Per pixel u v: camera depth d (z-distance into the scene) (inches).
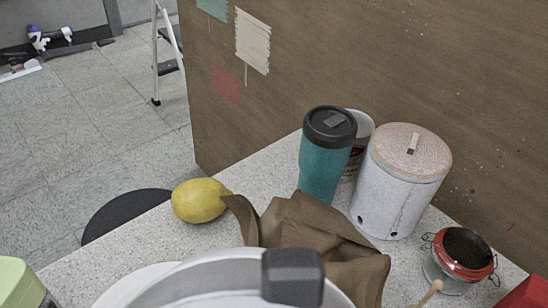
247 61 38.85
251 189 25.91
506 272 22.45
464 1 19.81
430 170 19.60
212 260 3.61
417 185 19.72
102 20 95.40
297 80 33.74
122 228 22.92
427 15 21.71
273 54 34.87
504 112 20.64
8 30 83.25
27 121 72.71
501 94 20.36
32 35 84.50
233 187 25.93
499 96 20.49
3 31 82.75
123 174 64.35
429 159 20.16
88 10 91.79
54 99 78.34
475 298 21.09
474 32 20.08
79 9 90.31
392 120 27.12
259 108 40.99
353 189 26.53
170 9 109.37
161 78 86.65
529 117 19.75
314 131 20.35
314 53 30.51
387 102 26.77
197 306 2.63
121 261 21.31
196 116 56.28
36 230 55.22
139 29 103.78
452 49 21.42
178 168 66.24
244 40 37.61
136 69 88.78
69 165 65.05
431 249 20.62
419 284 21.49
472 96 21.67
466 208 25.31
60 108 76.28
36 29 84.69
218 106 48.85
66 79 83.92
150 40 99.58
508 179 22.11
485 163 22.82
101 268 20.92
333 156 20.99
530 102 19.41
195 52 47.41
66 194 60.40
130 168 65.47
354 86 28.62
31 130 70.91
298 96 34.63
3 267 14.92
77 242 54.21
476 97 21.51
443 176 19.80
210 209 21.97
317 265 2.67
